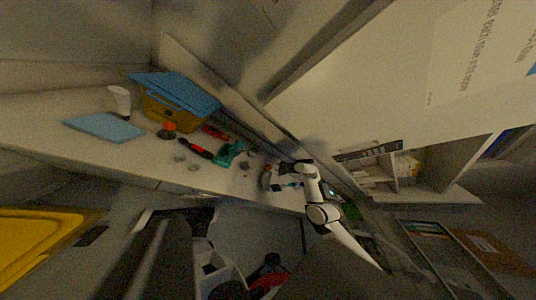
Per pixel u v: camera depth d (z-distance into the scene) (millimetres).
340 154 518
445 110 291
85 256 605
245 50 408
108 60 366
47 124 277
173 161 431
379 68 233
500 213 1204
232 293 288
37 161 444
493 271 1054
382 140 412
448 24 175
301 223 2089
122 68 402
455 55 203
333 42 272
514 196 1169
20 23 216
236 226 1250
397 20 178
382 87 262
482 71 218
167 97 331
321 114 346
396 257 1419
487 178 974
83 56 315
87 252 614
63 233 347
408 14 172
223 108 649
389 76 242
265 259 1234
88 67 330
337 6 305
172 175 406
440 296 1126
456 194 925
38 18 226
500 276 1024
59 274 542
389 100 286
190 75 481
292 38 369
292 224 1937
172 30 384
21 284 483
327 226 351
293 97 309
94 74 354
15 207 349
